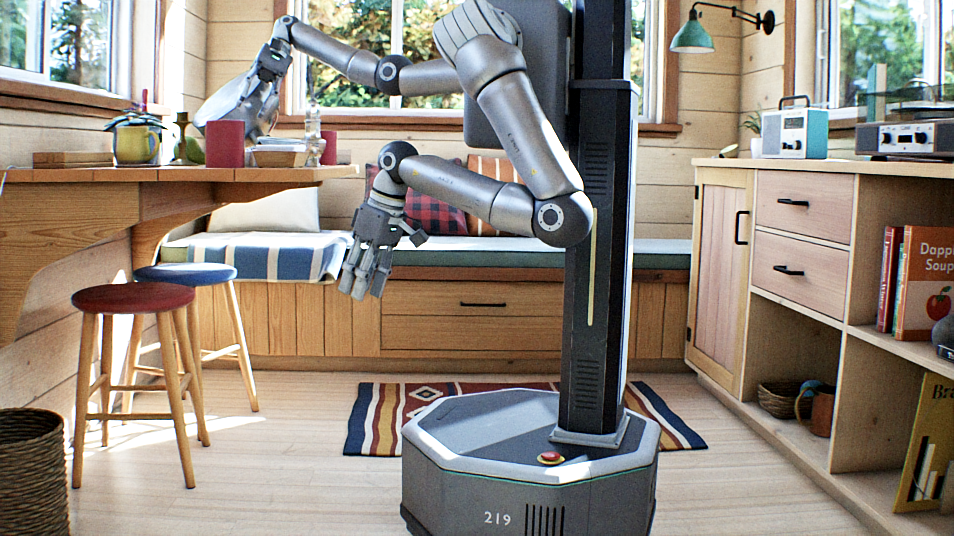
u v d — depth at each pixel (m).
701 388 2.676
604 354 1.391
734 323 2.315
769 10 2.958
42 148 1.784
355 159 3.273
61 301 1.913
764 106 3.058
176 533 1.526
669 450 2.083
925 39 2.080
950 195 1.604
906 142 1.387
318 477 1.860
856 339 1.636
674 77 3.275
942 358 1.322
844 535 1.551
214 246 2.654
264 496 1.736
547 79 1.301
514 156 1.191
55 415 1.461
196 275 2.074
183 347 1.933
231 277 2.168
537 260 2.725
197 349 2.069
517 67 1.197
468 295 2.745
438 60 1.703
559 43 1.319
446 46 1.208
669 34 3.248
